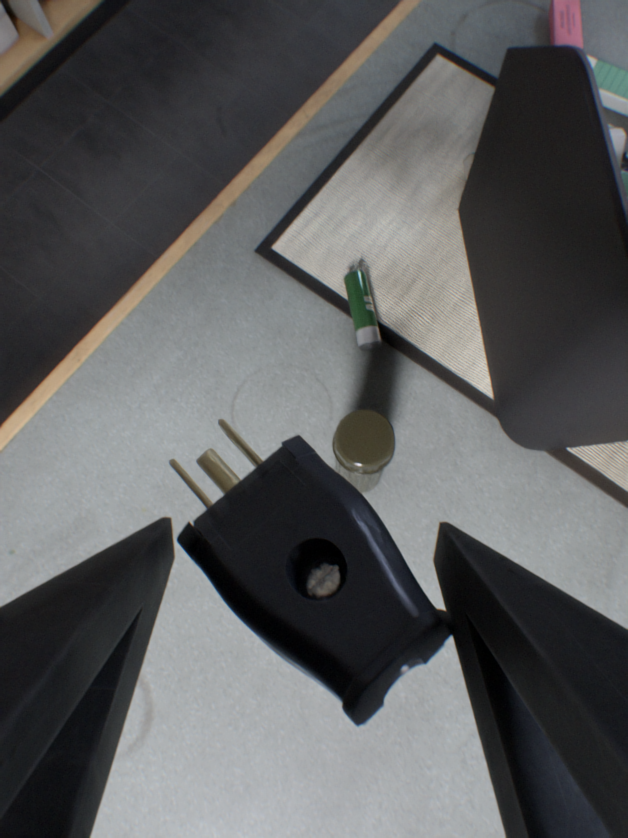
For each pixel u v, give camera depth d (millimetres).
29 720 76
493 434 422
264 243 459
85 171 1556
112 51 1643
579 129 261
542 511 408
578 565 399
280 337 443
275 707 384
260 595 114
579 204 269
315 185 469
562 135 277
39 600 96
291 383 435
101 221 1520
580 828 93
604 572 398
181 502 416
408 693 384
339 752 376
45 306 1468
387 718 380
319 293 448
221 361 440
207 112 1589
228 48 1636
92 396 436
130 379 438
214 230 465
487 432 422
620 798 69
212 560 121
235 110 1588
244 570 116
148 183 1542
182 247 463
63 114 1599
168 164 1554
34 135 1586
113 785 375
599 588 396
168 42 1645
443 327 439
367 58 501
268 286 453
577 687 80
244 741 379
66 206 1533
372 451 337
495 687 107
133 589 109
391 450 337
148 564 116
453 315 441
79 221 1521
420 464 418
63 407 435
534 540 404
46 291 1478
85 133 1583
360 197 466
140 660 116
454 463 418
